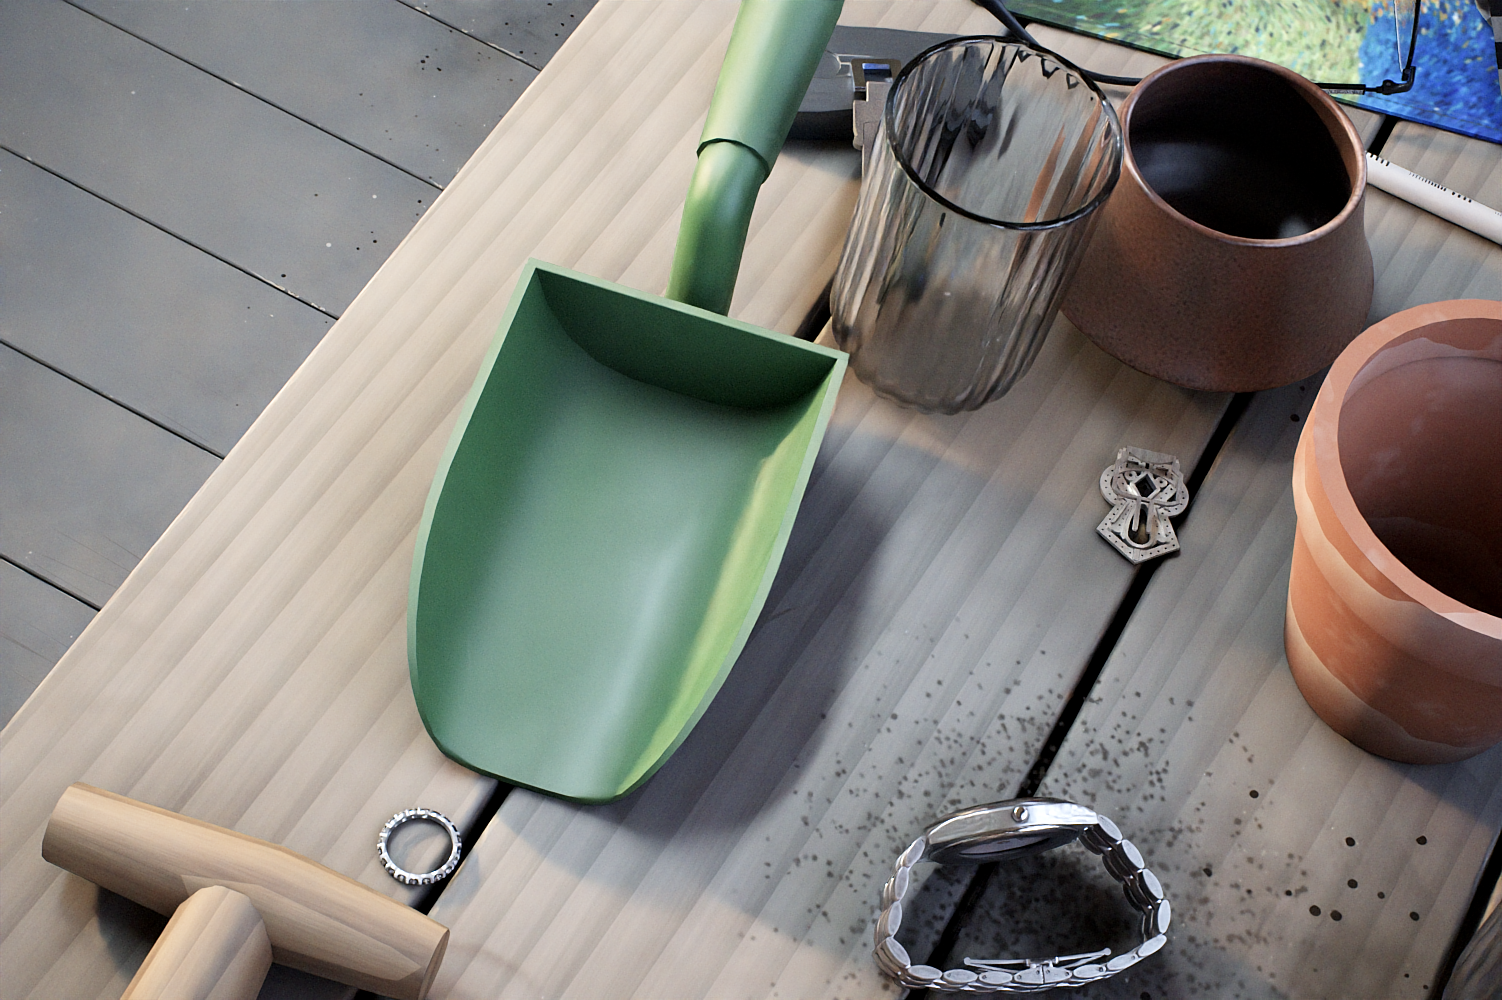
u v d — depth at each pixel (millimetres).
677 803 735
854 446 807
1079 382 831
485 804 732
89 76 1962
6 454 1780
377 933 675
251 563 758
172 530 761
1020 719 762
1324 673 754
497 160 848
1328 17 927
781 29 786
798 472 751
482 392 751
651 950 711
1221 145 863
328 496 773
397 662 747
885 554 788
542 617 757
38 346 1829
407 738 735
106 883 683
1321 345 812
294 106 1971
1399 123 908
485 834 723
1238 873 745
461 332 810
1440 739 749
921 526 794
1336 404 716
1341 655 737
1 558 1742
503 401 766
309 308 1875
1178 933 732
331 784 724
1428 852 756
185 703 732
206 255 1888
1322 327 809
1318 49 918
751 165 769
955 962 720
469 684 738
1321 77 911
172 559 756
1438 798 766
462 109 1990
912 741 755
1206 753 765
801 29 788
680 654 748
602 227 839
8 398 1804
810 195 857
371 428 788
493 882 716
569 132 858
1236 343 799
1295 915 740
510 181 844
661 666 749
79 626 1718
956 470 807
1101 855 743
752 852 730
